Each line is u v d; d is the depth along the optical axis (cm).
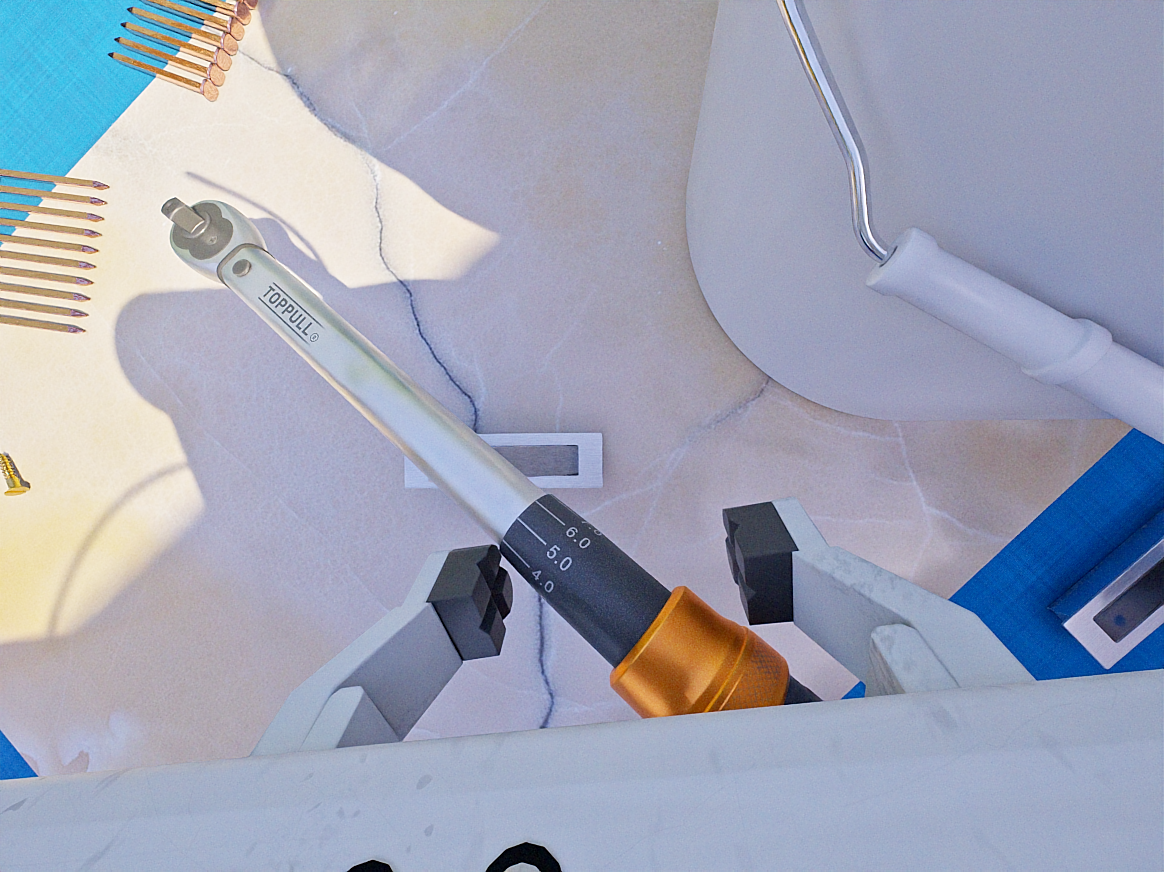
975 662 5.2
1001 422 26.0
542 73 28.4
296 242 29.4
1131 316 8.5
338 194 29.2
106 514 30.0
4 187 30.2
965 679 5.1
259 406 29.4
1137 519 25.5
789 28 8.2
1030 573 25.9
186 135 30.1
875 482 26.5
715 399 27.2
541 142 28.3
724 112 15.6
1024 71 6.6
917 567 26.2
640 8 28.0
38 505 30.4
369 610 28.6
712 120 17.3
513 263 28.3
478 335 28.4
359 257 29.0
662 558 27.3
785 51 10.8
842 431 26.7
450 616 8.5
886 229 10.9
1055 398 13.0
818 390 23.5
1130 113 6.0
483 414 28.3
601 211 27.9
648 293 27.6
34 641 30.2
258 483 29.3
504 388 28.2
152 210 30.2
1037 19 6.1
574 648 27.6
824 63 8.3
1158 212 6.7
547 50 28.4
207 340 29.7
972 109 7.5
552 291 28.1
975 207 8.7
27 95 31.1
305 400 29.1
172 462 29.7
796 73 10.7
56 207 30.7
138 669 29.7
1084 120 6.5
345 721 6.3
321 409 29.0
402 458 28.6
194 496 29.6
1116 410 9.1
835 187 11.4
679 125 27.7
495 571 9.6
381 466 28.7
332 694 6.8
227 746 29.1
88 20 30.9
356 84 29.3
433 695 8.5
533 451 24.5
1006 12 6.3
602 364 27.8
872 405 21.9
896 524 26.3
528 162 28.3
